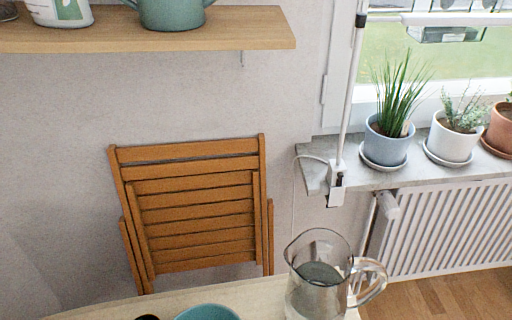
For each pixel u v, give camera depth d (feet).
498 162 2.998
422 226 3.661
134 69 2.431
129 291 3.954
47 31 1.700
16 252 3.185
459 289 4.719
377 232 3.816
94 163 2.838
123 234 3.070
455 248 4.081
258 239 3.413
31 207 2.987
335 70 2.793
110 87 2.478
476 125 2.701
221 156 3.039
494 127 3.025
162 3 1.691
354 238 4.172
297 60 2.614
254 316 2.016
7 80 2.332
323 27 2.600
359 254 3.959
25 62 2.281
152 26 1.763
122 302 2.141
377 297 4.568
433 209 3.534
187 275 3.983
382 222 3.654
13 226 3.072
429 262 4.143
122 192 2.868
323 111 3.023
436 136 2.864
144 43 1.663
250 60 2.544
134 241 3.124
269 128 2.953
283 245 3.993
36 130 2.575
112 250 3.497
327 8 2.521
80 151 2.747
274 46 1.788
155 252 3.320
